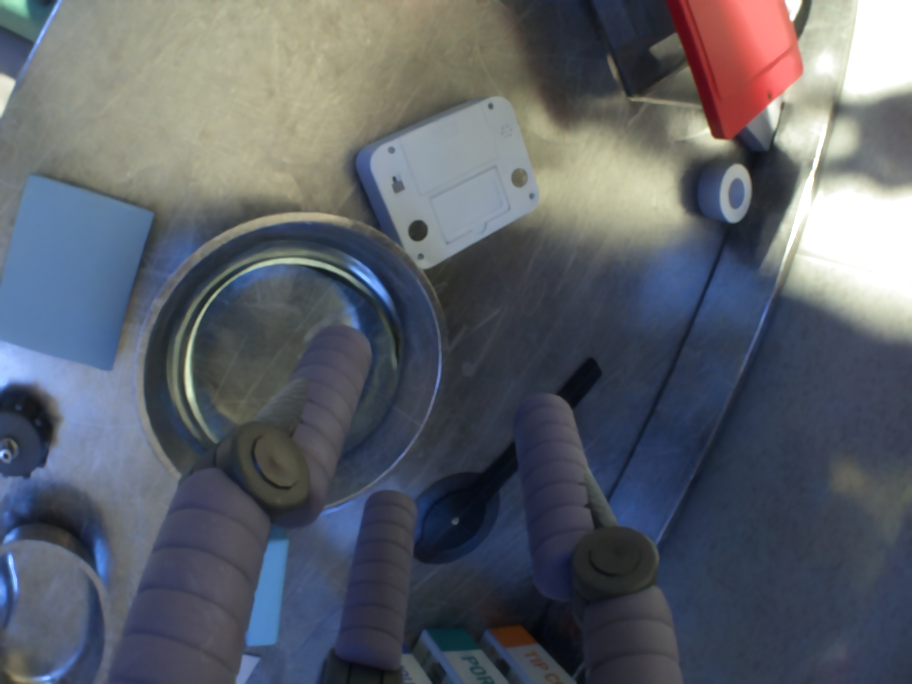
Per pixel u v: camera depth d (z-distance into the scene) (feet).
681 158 1.398
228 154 0.860
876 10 1.303
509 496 1.425
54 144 0.700
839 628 1.013
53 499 0.841
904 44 1.211
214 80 0.808
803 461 1.254
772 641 1.138
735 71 1.006
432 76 0.998
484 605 1.518
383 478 0.960
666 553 1.483
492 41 1.035
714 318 1.550
